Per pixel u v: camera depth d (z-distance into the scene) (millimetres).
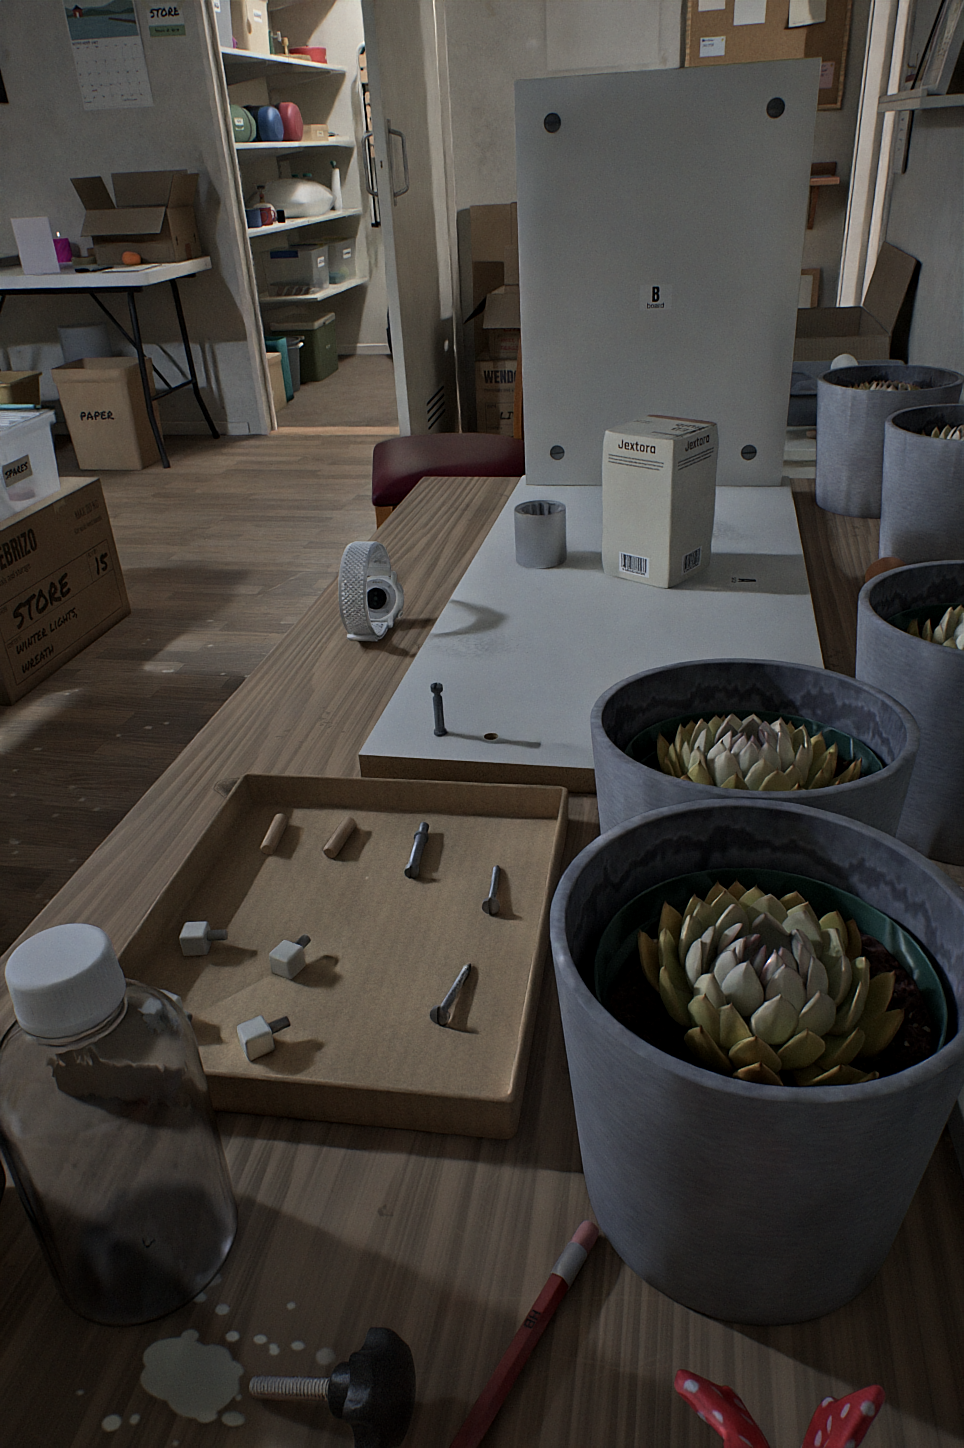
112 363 4340
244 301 4465
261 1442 312
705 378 1016
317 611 874
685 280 977
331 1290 352
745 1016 318
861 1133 272
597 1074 303
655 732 474
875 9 3430
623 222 964
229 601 2971
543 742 628
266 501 3818
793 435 1838
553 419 1063
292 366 5465
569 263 990
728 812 368
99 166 4328
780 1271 313
